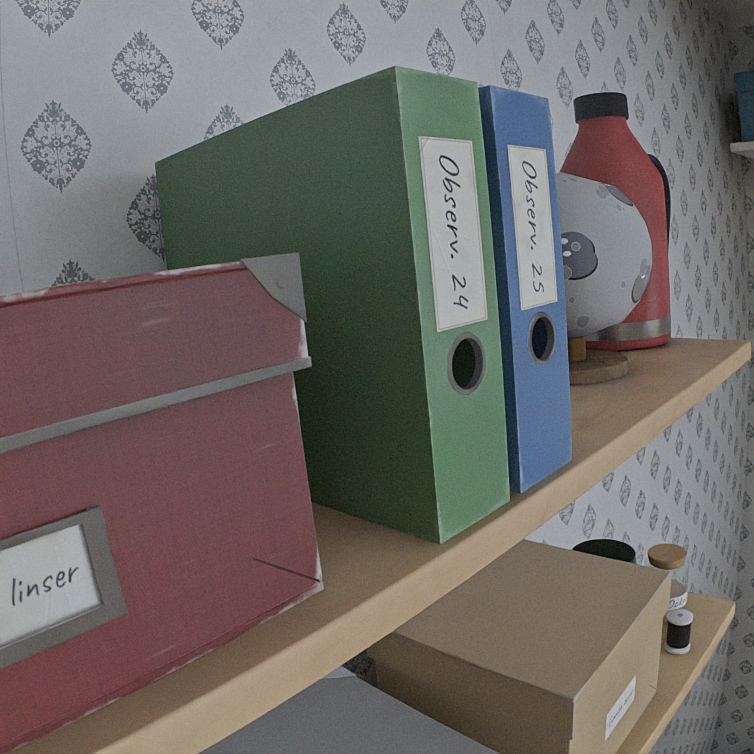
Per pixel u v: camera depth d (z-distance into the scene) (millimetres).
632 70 952
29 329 159
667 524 1174
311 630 222
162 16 400
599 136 632
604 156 623
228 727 194
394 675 537
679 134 1116
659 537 1147
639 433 415
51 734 168
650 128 1008
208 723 188
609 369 533
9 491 161
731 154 1395
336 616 229
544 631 492
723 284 1354
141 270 410
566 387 351
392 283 266
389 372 278
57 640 169
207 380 201
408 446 280
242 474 218
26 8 332
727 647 1742
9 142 339
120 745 166
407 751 416
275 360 221
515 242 305
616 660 464
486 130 291
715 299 1310
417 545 280
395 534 293
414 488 283
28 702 163
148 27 394
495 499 307
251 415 220
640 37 979
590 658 449
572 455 369
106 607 180
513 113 299
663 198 639
